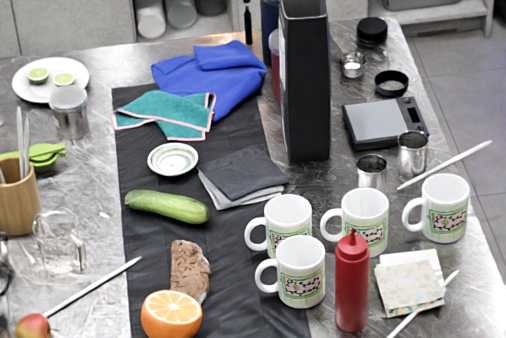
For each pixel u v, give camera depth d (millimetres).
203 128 2598
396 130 2535
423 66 4255
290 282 2174
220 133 2596
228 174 2475
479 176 3813
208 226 2383
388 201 2414
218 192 2440
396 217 2378
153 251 2339
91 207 2442
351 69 2696
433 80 4191
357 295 2108
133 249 2346
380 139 2519
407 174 2463
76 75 2758
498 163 3854
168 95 2659
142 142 2586
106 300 2251
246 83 2677
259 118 2628
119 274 2299
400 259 2263
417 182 2451
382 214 2246
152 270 2301
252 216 2399
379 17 2892
